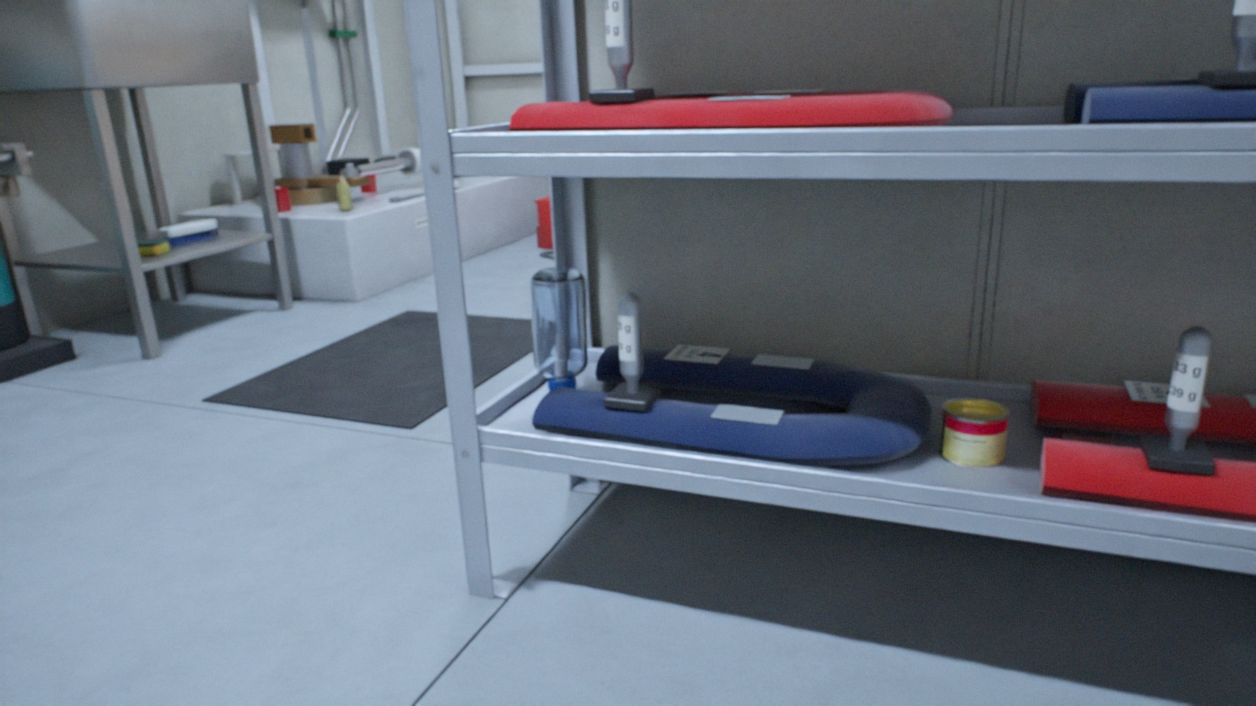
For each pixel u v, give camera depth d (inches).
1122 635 36.46
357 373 72.43
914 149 28.05
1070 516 29.79
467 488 39.17
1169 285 38.03
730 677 34.88
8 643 38.85
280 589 42.19
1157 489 29.51
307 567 44.02
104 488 53.68
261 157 89.16
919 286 41.97
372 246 97.96
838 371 40.70
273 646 37.92
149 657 37.51
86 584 43.27
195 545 46.56
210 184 106.69
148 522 49.24
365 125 132.59
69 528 48.91
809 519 46.75
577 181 46.10
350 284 95.84
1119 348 39.54
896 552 43.28
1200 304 37.82
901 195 41.00
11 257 82.02
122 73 73.40
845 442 33.87
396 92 138.91
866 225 42.02
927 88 39.19
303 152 105.58
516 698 34.17
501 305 92.94
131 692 35.37
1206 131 25.01
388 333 83.56
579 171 32.60
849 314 43.66
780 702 33.40
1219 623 36.98
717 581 41.43
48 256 83.63
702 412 36.39
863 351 43.97
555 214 46.08
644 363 43.52
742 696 33.80
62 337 87.32
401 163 112.69
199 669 36.61
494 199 121.94
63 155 89.27
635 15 43.03
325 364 75.07
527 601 40.45
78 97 90.24
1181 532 28.61
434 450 57.30
